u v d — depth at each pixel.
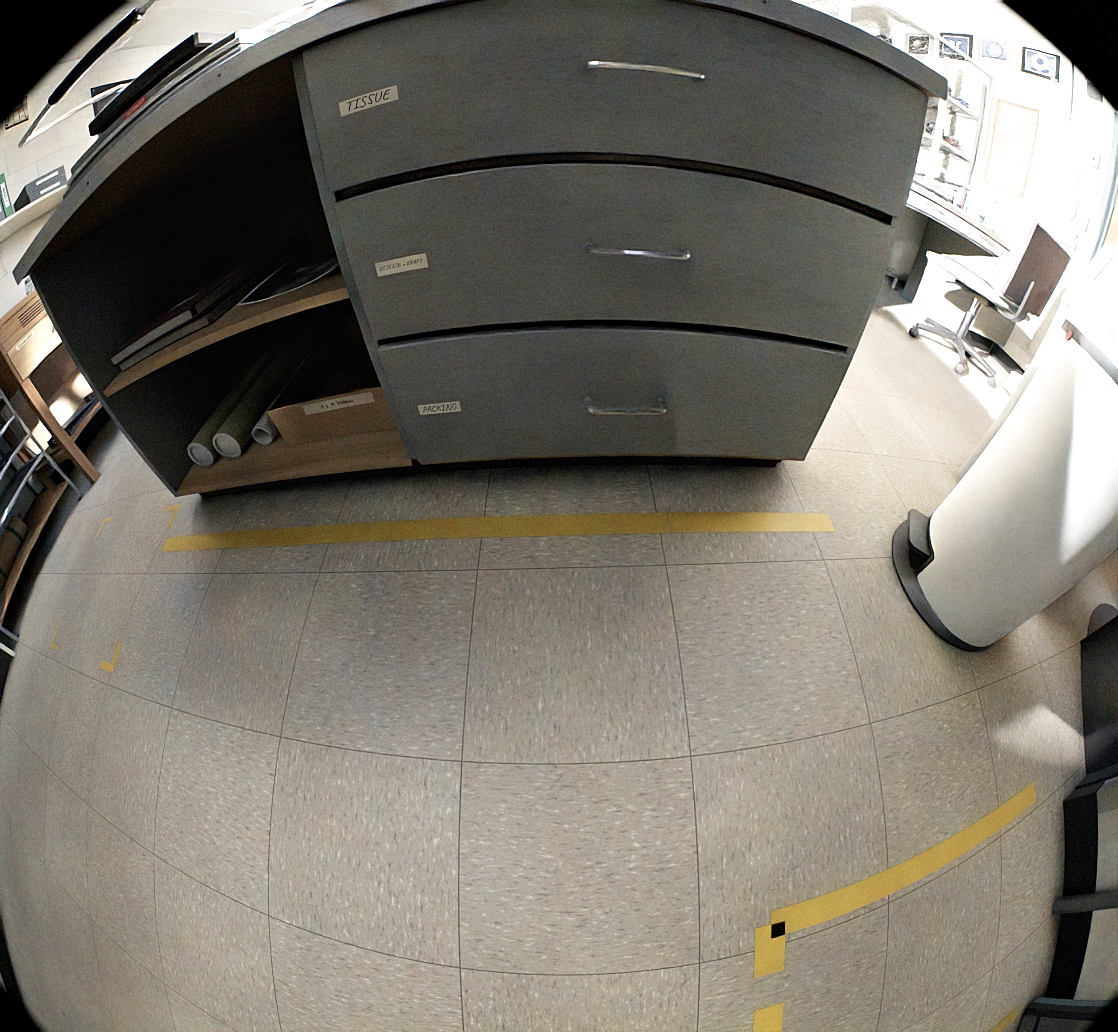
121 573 0.680
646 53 0.174
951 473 0.786
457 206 0.331
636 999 0.298
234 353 0.844
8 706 0.388
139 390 0.536
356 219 0.323
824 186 0.273
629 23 0.142
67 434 0.748
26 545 0.637
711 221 0.343
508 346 0.497
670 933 0.354
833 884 0.358
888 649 0.547
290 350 0.878
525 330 0.483
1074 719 0.374
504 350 0.502
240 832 0.404
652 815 0.449
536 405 0.584
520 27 0.149
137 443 0.560
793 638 0.574
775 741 0.489
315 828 0.427
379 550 0.689
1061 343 0.213
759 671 0.549
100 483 0.932
